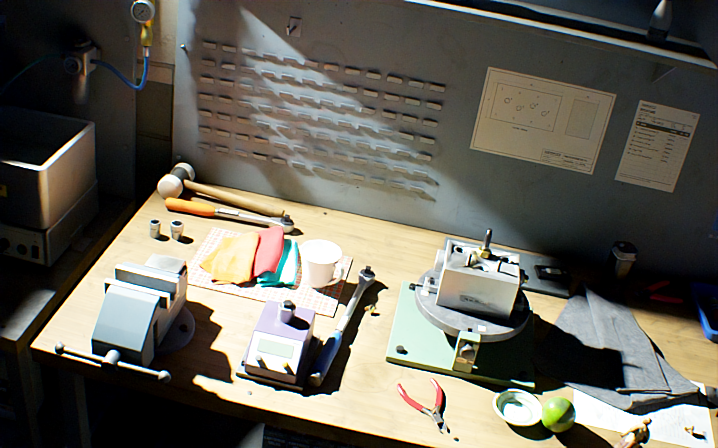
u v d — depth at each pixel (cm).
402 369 153.0
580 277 190.6
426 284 160.5
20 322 161.4
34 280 174.3
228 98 190.7
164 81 193.4
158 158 204.8
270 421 139.9
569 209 190.0
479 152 186.7
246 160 198.4
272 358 143.7
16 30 190.7
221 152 198.5
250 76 186.9
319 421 138.0
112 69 186.8
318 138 192.0
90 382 233.0
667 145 177.5
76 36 188.9
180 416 227.6
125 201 209.1
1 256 179.8
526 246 197.1
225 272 168.9
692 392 153.6
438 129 185.6
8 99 201.3
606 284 185.8
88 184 189.3
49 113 187.5
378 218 200.3
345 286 173.9
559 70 173.5
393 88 182.5
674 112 173.3
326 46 180.1
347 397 144.2
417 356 154.7
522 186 189.2
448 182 192.0
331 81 184.1
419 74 179.7
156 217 186.5
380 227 197.3
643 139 177.9
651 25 156.1
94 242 190.9
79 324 149.7
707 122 173.0
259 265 169.9
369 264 182.6
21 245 174.5
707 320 175.7
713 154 176.4
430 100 182.4
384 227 197.6
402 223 199.8
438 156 189.1
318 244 172.6
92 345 134.3
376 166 193.1
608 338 168.3
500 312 155.6
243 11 179.0
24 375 169.1
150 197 193.8
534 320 172.8
